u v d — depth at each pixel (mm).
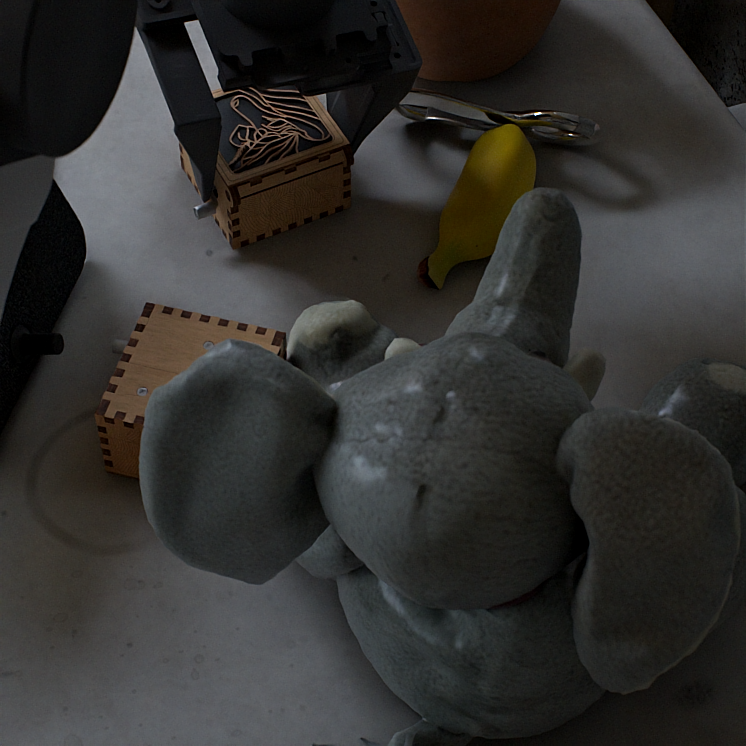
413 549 529
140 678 677
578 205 842
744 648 689
